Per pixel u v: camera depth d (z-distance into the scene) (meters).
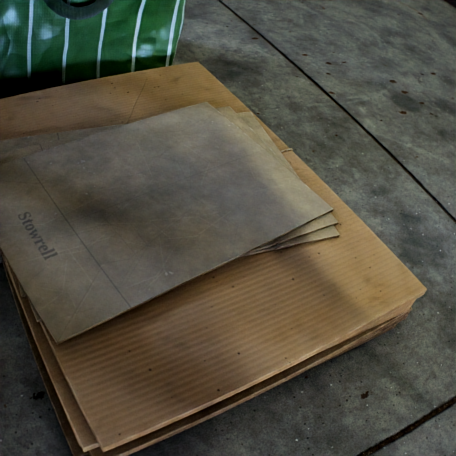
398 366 0.686
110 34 0.984
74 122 0.825
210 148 0.810
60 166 0.727
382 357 0.693
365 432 0.608
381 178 0.982
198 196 0.729
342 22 1.534
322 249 0.714
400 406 0.641
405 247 0.857
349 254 0.715
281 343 0.596
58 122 0.819
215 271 0.656
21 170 0.708
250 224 0.706
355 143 1.051
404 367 0.686
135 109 0.876
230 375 0.556
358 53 1.381
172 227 0.679
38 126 0.804
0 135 0.775
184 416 0.521
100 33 0.967
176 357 0.561
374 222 0.888
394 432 0.613
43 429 0.545
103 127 0.819
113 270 0.614
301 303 0.642
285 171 0.800
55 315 0.556
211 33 1.309
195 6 1.429
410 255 0.845
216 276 0.651
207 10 1.419
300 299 0.646
